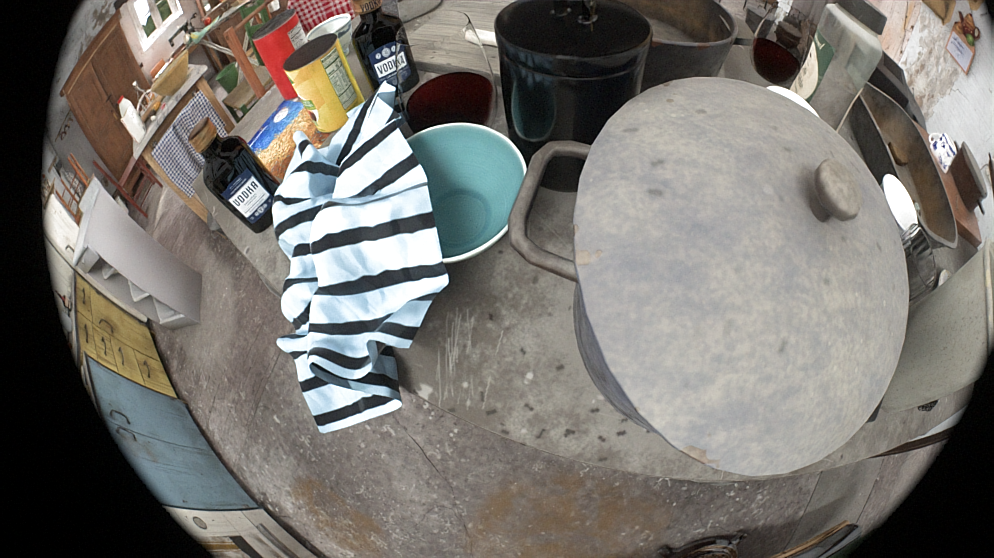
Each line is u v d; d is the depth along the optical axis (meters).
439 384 0.193
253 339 0.935
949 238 0.138
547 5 0.204
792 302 0.085
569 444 0.165
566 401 0.185
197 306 0.951
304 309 0.192
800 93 0.285
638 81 0.198
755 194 0.112
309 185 0.225
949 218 0.150
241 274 1.119
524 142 0.239
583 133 0.211
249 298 1.050
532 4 0.206
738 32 0.302
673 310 0.096
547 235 0.262
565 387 0.191
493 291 0.236
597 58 0.165
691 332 0.090
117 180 1.205
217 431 0.589
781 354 0.077
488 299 0.232
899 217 0.181
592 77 0.177
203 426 0.566
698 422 0.074
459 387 0.192
